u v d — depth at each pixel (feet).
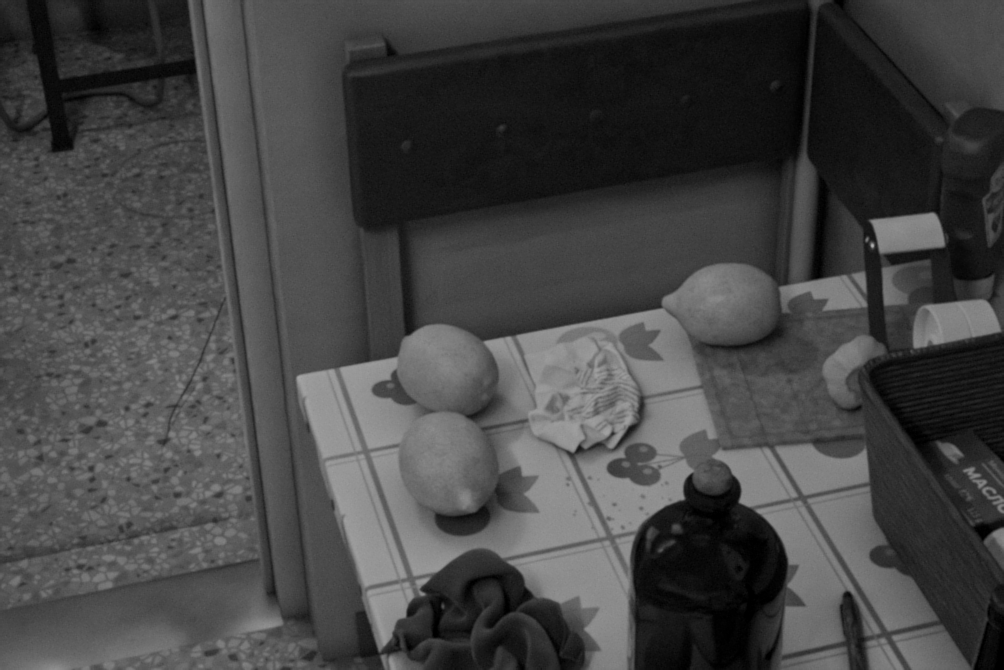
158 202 11.131
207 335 10.109
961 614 4.682
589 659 4.807
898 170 6.395
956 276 5.860
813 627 4.875
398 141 6.698
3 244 10.829
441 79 6.608
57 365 9.937
